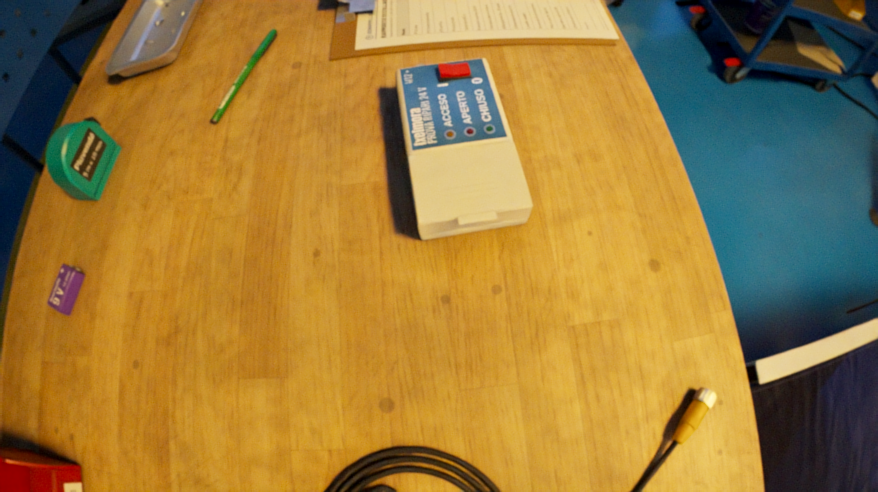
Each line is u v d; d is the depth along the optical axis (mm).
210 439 260
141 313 298
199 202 340
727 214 1317
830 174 1391
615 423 262
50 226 337
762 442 379
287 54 412
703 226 320
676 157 348
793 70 1405
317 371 281
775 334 1135
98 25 878
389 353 286
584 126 362
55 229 335
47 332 289
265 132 368
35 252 324
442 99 330
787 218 1307
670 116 1495
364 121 369
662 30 1719
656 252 312
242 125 373
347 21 427
